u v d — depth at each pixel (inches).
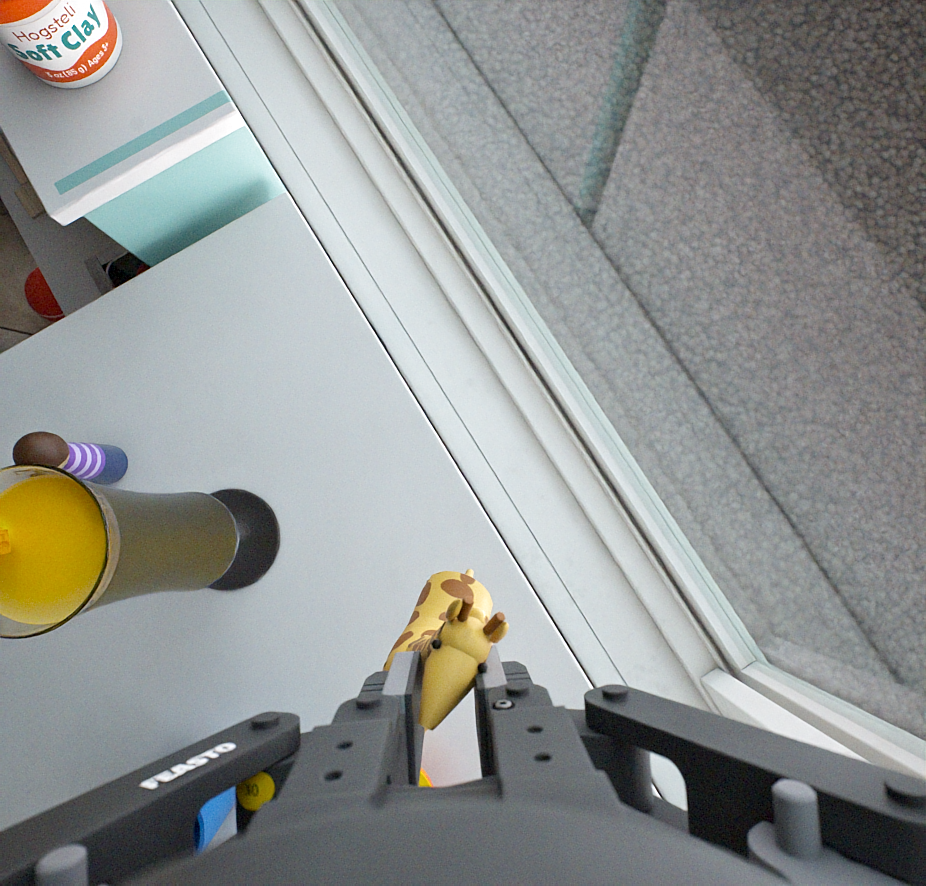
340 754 3.13
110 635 13.43
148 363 14.24
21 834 2.88
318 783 2.83
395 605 13.40
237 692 13.22
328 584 13.49
